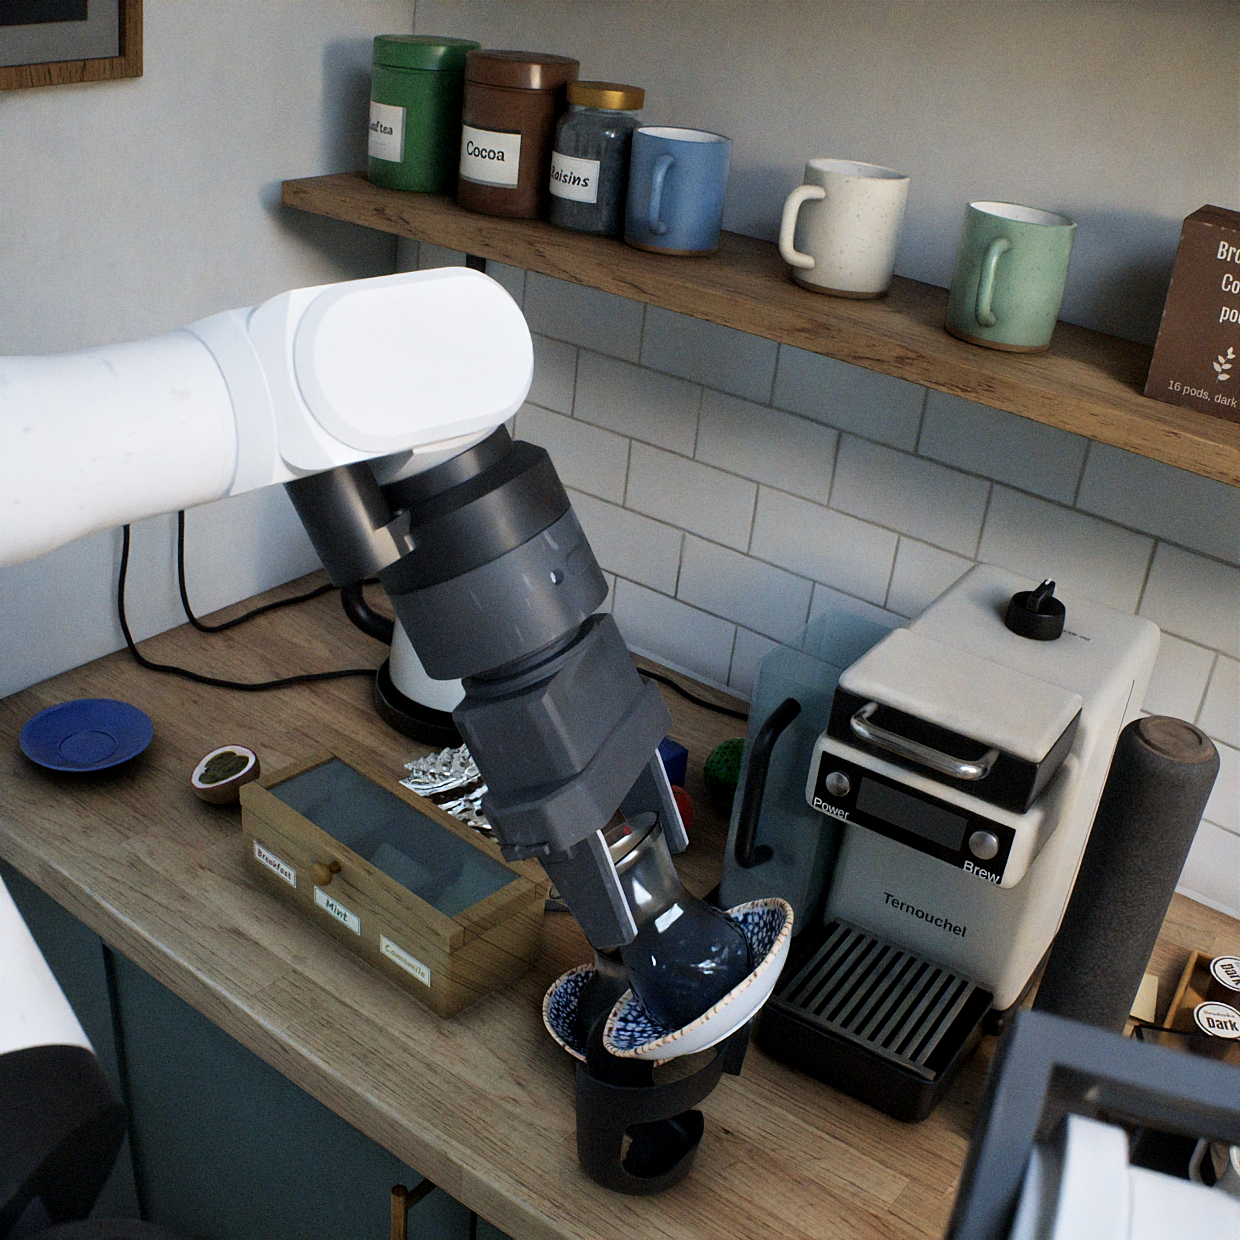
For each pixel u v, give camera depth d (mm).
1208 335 913
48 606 1319
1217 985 1064
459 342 544
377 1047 968
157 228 1265
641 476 1433
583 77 1326
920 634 978
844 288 1084
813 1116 952
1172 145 1030
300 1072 968
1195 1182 876
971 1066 1007
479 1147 899
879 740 833
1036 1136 892
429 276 538
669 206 1131
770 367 1302
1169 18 997
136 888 1086
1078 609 1043
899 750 828
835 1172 908
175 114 1233
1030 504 1193
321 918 1065
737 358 1320
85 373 475
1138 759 775
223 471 512
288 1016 984
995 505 1213
